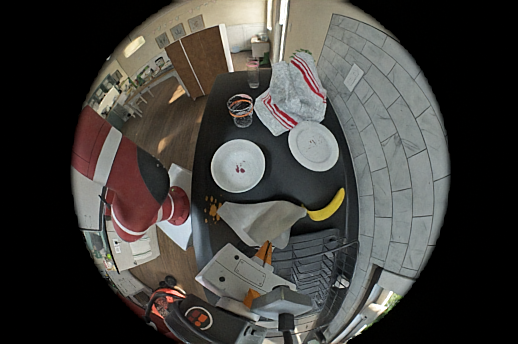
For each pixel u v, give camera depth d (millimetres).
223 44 784
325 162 346
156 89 2008
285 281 109
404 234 92
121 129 1720
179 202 435
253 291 77
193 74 1112
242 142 323
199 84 1327
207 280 69
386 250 138
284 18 624
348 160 366
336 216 317
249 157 355
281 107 419
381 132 203
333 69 331
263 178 352
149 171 151
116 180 80
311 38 355
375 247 190
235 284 80
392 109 135
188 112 1577
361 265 218
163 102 1741
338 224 309
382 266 121
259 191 343
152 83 1030
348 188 339
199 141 389
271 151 374
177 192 476
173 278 869
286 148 377
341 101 365
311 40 368
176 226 441
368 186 280
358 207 320
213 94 457
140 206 137
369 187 275
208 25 1098
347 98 322
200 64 985
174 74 1089
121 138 91
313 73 324
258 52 1786
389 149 182
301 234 307
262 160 314
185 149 1394
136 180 121
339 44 199
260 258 139
